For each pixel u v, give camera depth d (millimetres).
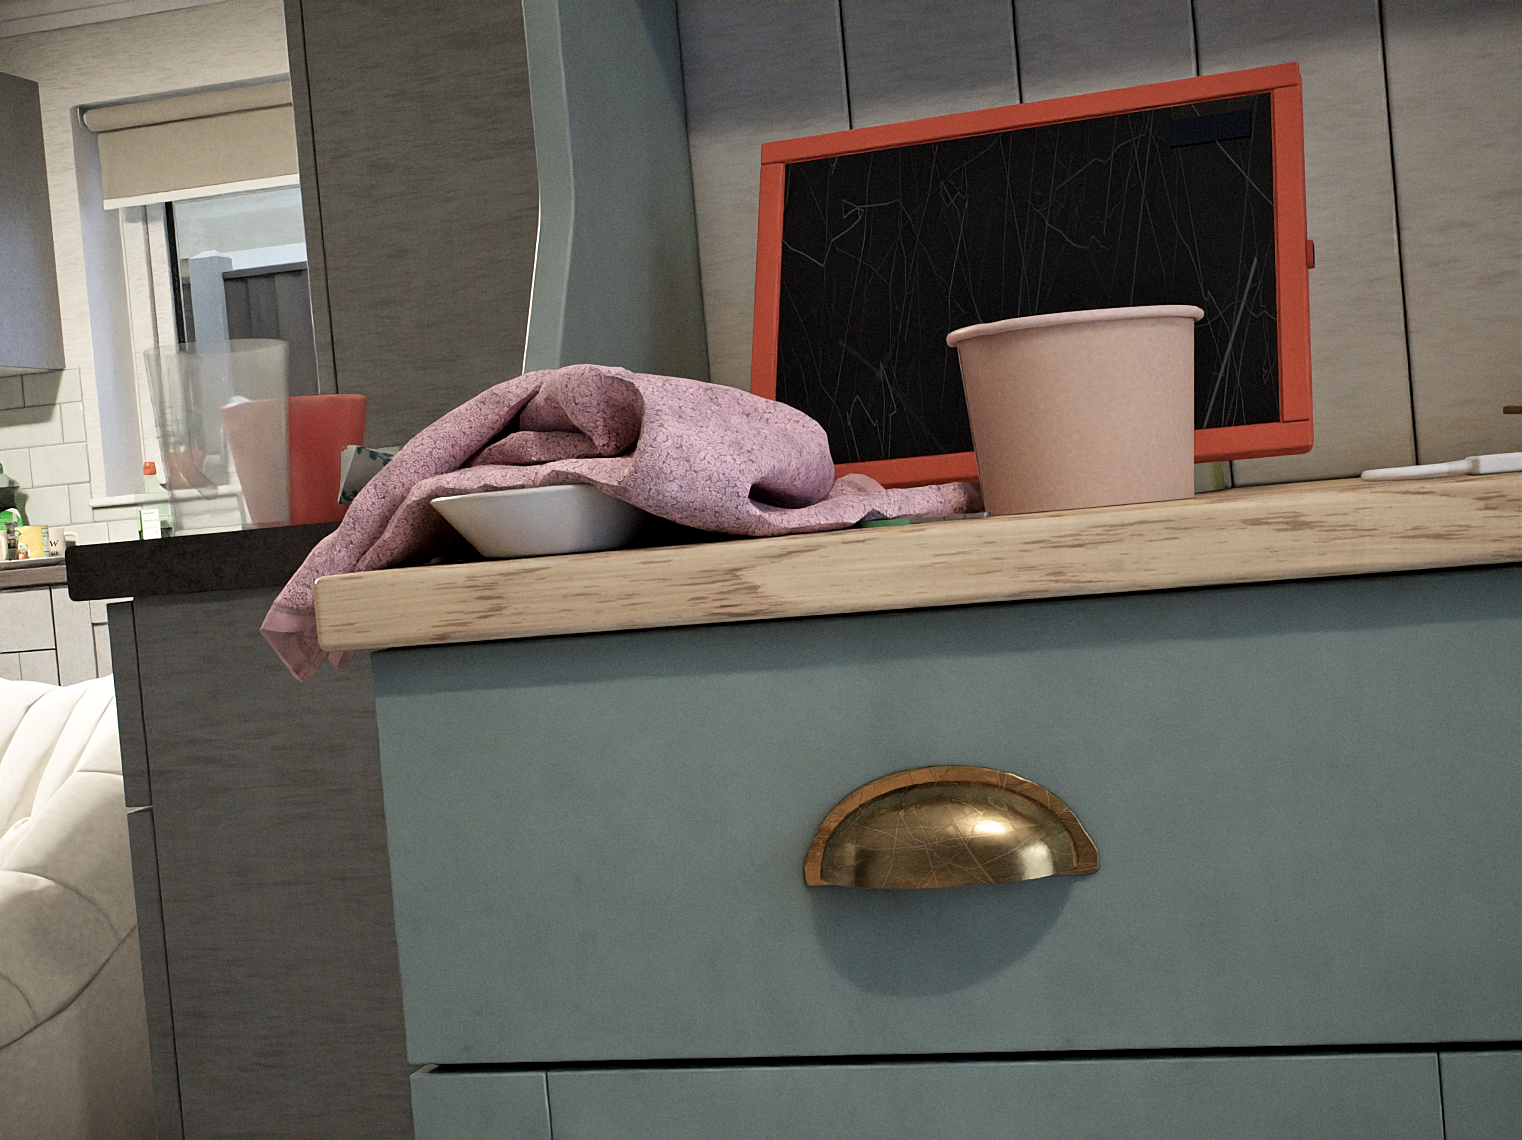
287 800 1510
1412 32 1130
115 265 5773
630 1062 833
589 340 1050
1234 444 956
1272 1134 761
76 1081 1981
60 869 2015
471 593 812
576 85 1060
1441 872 743
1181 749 763
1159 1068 770
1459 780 740
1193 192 999
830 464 891
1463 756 739
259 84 5528
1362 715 747
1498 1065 741
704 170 1230
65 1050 1970
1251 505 738
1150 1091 771
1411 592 741
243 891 1522
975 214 1037
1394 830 746
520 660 824
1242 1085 763
